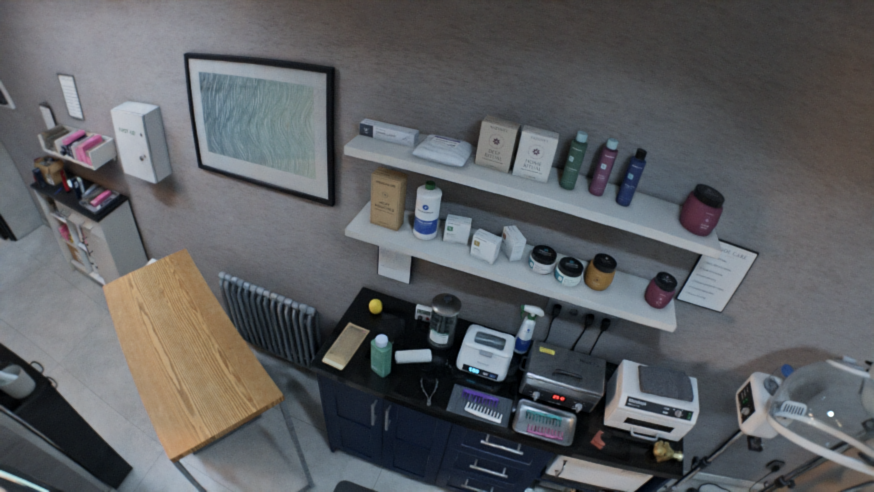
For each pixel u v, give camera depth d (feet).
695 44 3.454
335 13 4.422
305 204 6.220
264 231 6.865
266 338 7.925
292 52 4.861
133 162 6.445
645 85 3.876
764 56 3.225
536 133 4.151
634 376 5.117
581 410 5.275
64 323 8.203
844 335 4.465
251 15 4.700
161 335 5.081
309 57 4.839
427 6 4.108
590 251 5.173
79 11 5.414
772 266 4.392
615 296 4.806
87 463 5.029
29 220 10.351
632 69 3.833
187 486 6.153
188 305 5.581
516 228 5.114
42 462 4.252
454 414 5.170
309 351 8.152
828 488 5.636
